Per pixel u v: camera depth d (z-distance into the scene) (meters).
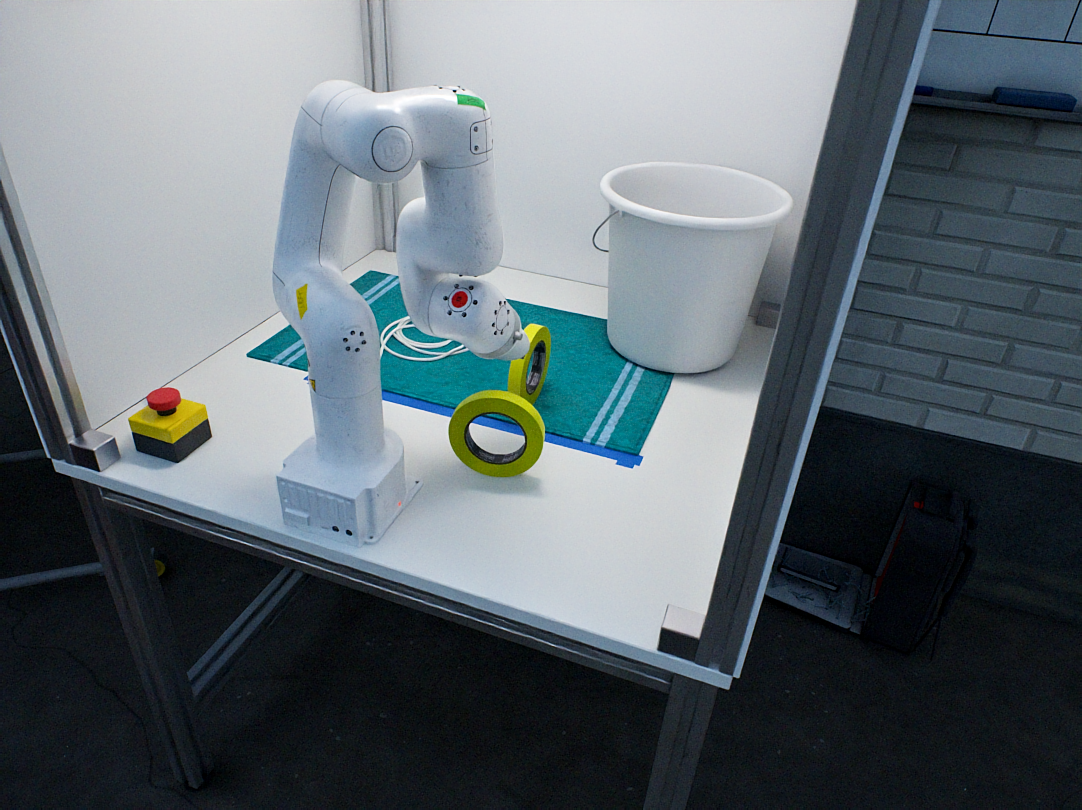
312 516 0.907
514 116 1.462
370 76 1.479
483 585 0.870
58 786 1.422
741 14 1.249
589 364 1.294
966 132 1.459
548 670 1.694
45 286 0.907
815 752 1.563
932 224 1.561
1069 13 1.312
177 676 1.282
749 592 0.722
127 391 1.112
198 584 1.846
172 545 1.950
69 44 0.909
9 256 0.857
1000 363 1.650
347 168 0.778
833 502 1.954
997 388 1.675
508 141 1.490
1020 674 1.757
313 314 0.818
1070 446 1.684
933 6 0.454
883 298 1.663
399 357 1.279
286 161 1.325
